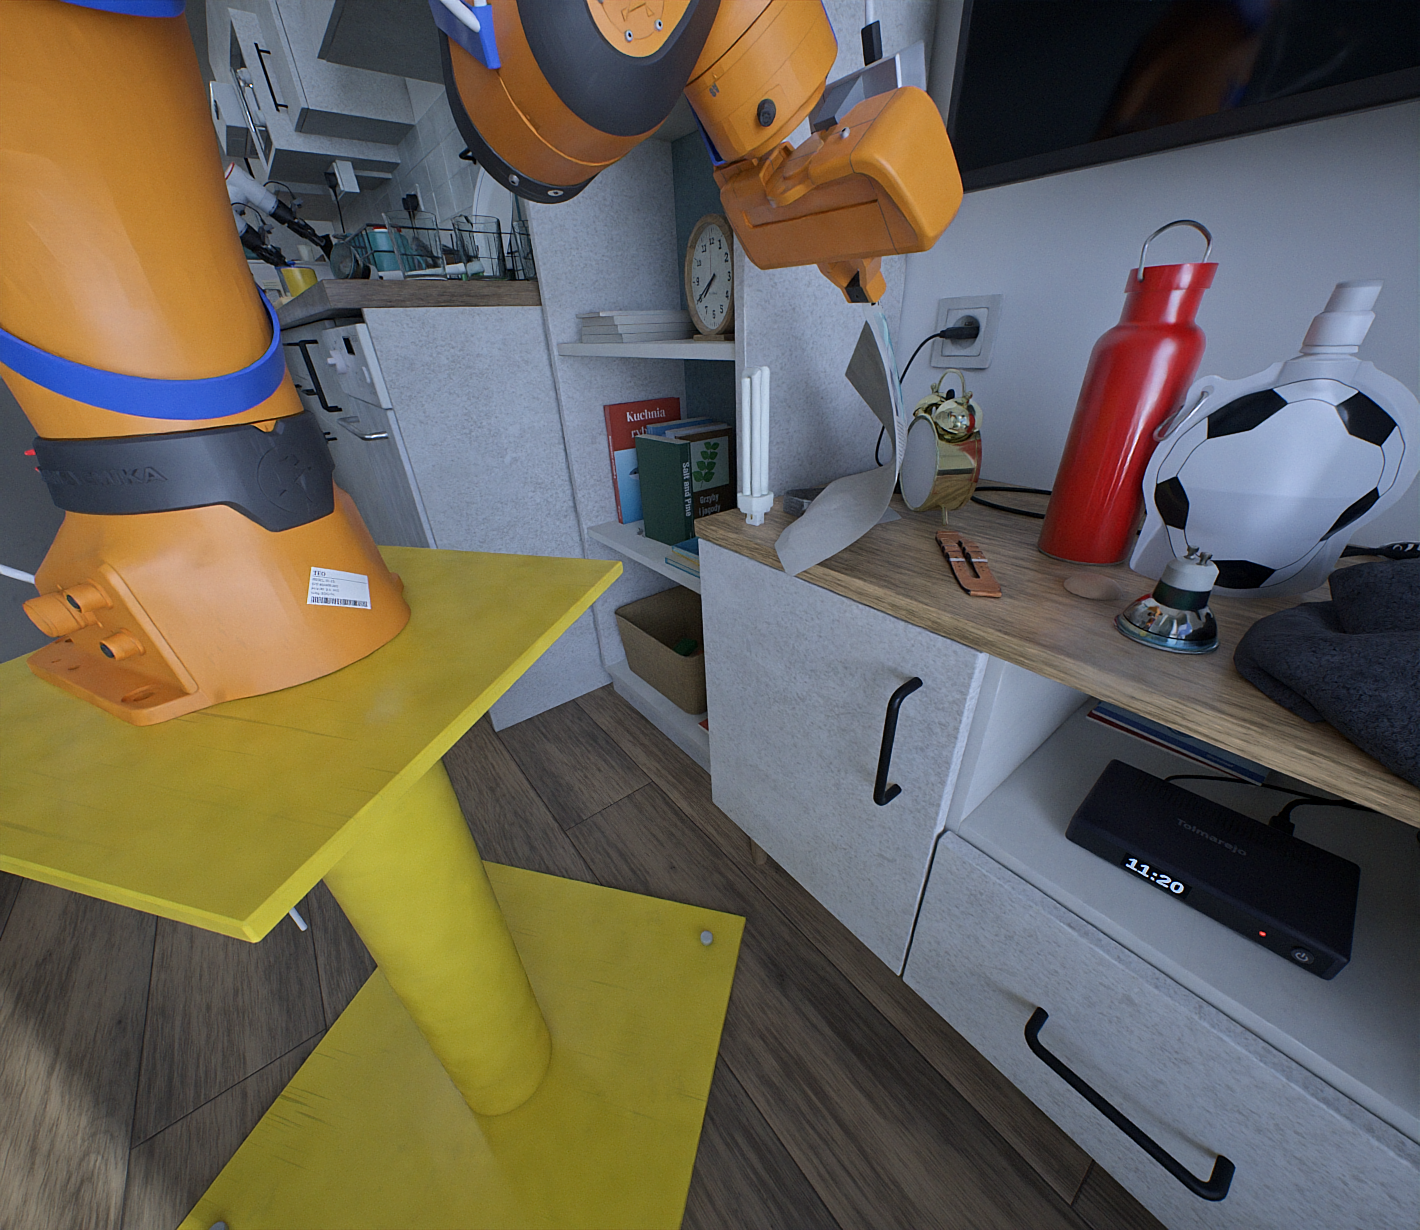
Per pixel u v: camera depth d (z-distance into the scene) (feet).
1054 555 1.622
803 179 1.185
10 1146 2.089
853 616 1.616
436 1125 2.067
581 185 1.188
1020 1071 1.725
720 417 3.688
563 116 0.902
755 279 1.947
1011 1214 1.839
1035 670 1.226
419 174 6.364
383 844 1.329
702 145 3.027
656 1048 2.262
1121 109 1.464
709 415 3.770
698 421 3.545
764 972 2.552
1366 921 1.354
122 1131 2.117
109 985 2.605
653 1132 2.026
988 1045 1.803
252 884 0.659
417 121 5.952
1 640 4.779
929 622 1.404
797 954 2.620
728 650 2.227
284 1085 2.230
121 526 0.875
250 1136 2.057
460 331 3.038
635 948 2.630
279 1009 2.485
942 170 1.064
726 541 1.971
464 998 1.701
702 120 1.129
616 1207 1.857
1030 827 1.636
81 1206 1.936
